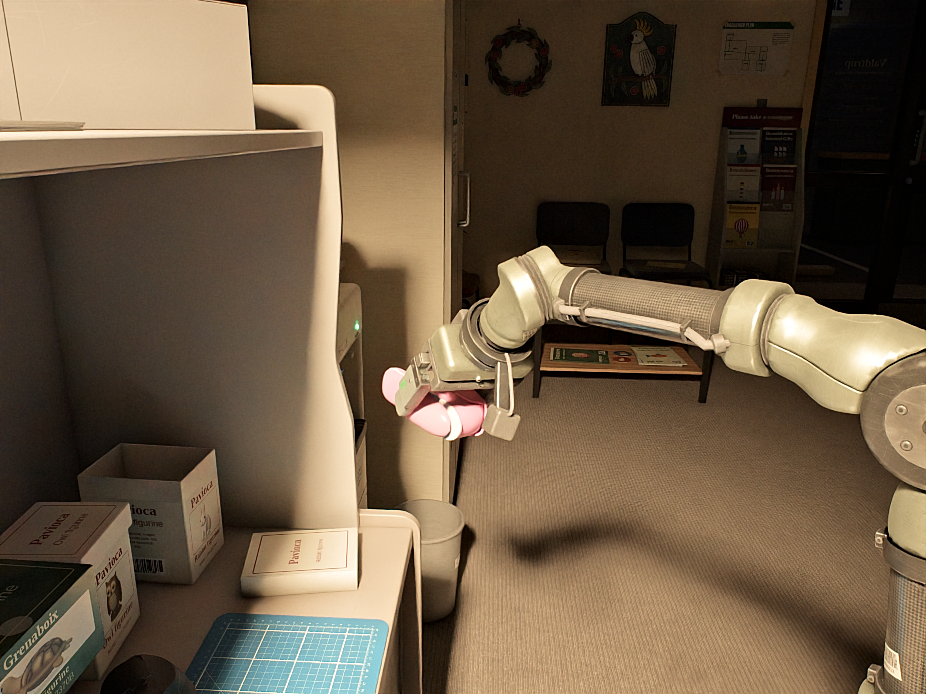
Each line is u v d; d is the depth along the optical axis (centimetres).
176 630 88.4
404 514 111.8
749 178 441.1
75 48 57.4
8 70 54.2
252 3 180.5
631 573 214.9
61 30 56.4
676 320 48.6
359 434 157.4
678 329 47.9
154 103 63.1
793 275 443.2
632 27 432.3
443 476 217.1
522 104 450.0
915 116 441.5
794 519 245.9
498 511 248.7
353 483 107.9
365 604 93.6
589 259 428.8
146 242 98.5
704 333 47.3
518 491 262.6
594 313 52.9
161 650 85.0
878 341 39.1
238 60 68.4
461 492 261.4
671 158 455.0
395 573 100.1
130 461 104.0
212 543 102.6
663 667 177.5
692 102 444.6
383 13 179.6
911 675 40.8
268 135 70.8
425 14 179.2
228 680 80.1
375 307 202.3
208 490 100.6
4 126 41.1
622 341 449.8
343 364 162.3
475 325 65.5
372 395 210.3
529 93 447.9
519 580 210.9
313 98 91.7
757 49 433.7
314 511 109.6
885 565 220.4
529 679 173.1
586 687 170.8
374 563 102.4
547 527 239.1
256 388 104.1
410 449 214.9
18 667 58.0
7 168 33.0
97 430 107.4
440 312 201.8
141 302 101.1
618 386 371.0
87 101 58.9
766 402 351.6
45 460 100.9
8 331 92.5
